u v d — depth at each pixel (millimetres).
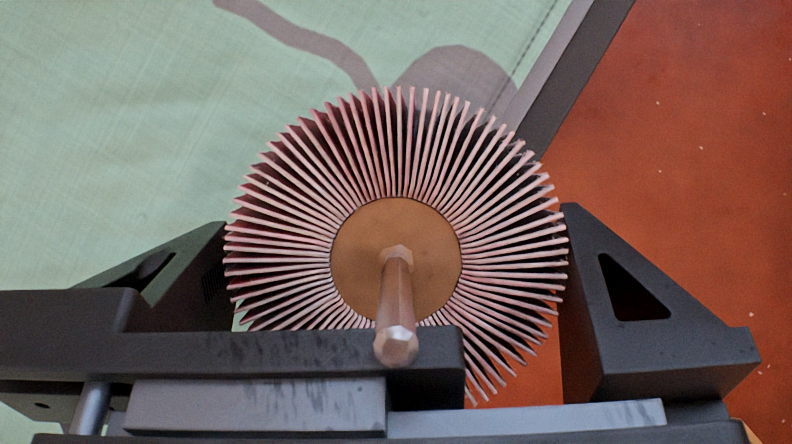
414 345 69
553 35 156
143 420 77
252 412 77
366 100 122
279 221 124
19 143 160
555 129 162
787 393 1114
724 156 1048
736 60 1023
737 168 1051
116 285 108
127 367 80
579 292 114
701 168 1052
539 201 129
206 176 161
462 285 124
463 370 77
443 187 122
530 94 158
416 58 156
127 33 156
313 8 154
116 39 156
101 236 164
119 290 90
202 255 119
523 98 158
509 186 121
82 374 81
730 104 1034
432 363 77
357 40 156
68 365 81
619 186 1058
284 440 71
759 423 1124
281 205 120
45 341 84
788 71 1024
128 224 163
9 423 173
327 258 123
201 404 78
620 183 1057
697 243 1071
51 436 74
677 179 1055
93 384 84
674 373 99
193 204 162
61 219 163
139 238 164
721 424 67
